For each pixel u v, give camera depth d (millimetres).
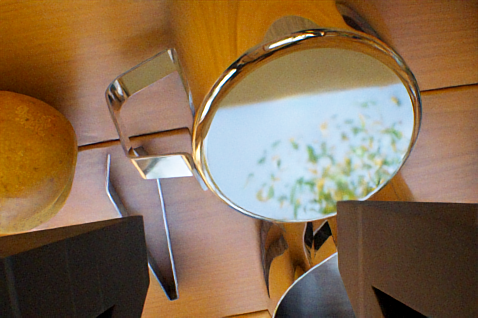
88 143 360
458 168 420
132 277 94
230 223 416
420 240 67
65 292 69
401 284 74
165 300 453
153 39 326
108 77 336
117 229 88
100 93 341
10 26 307
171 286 442
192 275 441
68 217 391
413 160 409
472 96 383
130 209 395
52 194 304
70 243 71
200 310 465
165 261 428
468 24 350
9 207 299
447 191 431
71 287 71
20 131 290
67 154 303
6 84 327
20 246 64
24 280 59
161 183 387
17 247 63
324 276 397
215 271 442
